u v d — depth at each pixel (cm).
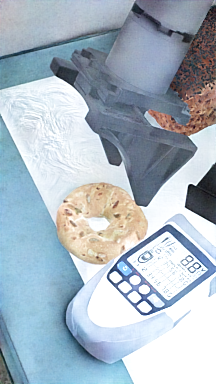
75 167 73.8
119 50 57.5
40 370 59.0
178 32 56.7
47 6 89.3
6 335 61.1
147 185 62.5
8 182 71.6
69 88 81.4
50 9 89.8
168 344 61.7
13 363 60.4
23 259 65.8
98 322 58.5
